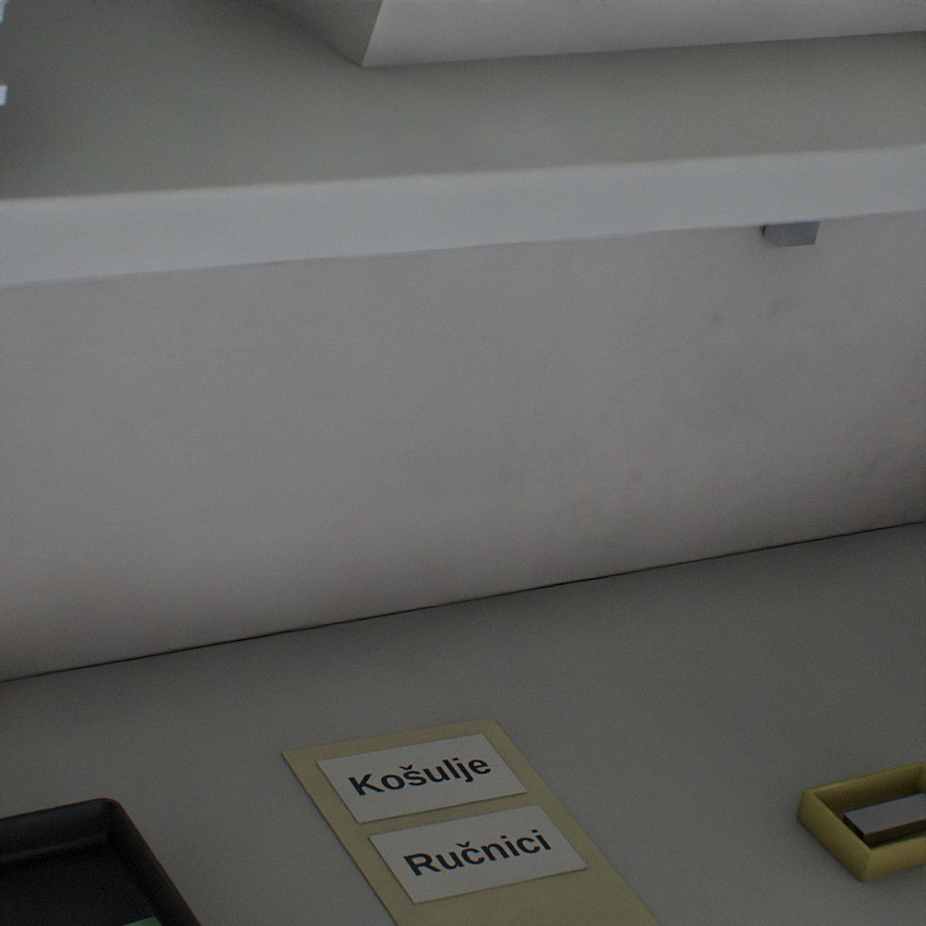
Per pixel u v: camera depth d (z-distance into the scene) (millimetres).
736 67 631
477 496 950
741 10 648
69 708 861
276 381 867
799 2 657
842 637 1001
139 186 490
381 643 935
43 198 477
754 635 990
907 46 676
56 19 572
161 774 836
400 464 920
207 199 496
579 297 924
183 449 861
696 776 892
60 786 820
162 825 811
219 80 554
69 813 780
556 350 932
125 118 523
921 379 1058
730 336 980
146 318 823
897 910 840
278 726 874
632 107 588
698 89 609
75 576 864
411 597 960
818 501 1063
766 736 924
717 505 1029
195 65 560
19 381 809
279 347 860
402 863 812
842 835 856
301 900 788
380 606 953
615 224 559
